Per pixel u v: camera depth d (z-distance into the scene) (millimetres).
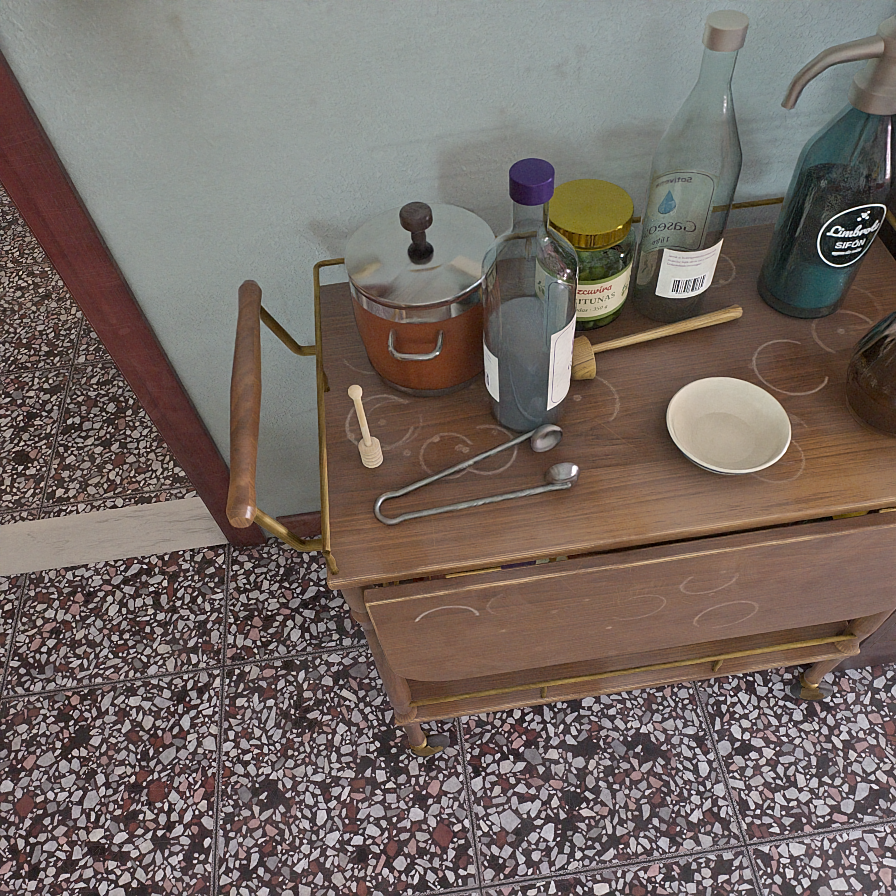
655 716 1238
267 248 932
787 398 749
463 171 880
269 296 993
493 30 754
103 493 1571
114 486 1580
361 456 726
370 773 1217
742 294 835
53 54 718
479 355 751
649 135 872
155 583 1442
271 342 1061
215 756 1248
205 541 1487
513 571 678
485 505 701
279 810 1193
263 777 1224
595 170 902
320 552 1457
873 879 1084
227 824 1186
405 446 746
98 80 743
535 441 711
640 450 725
